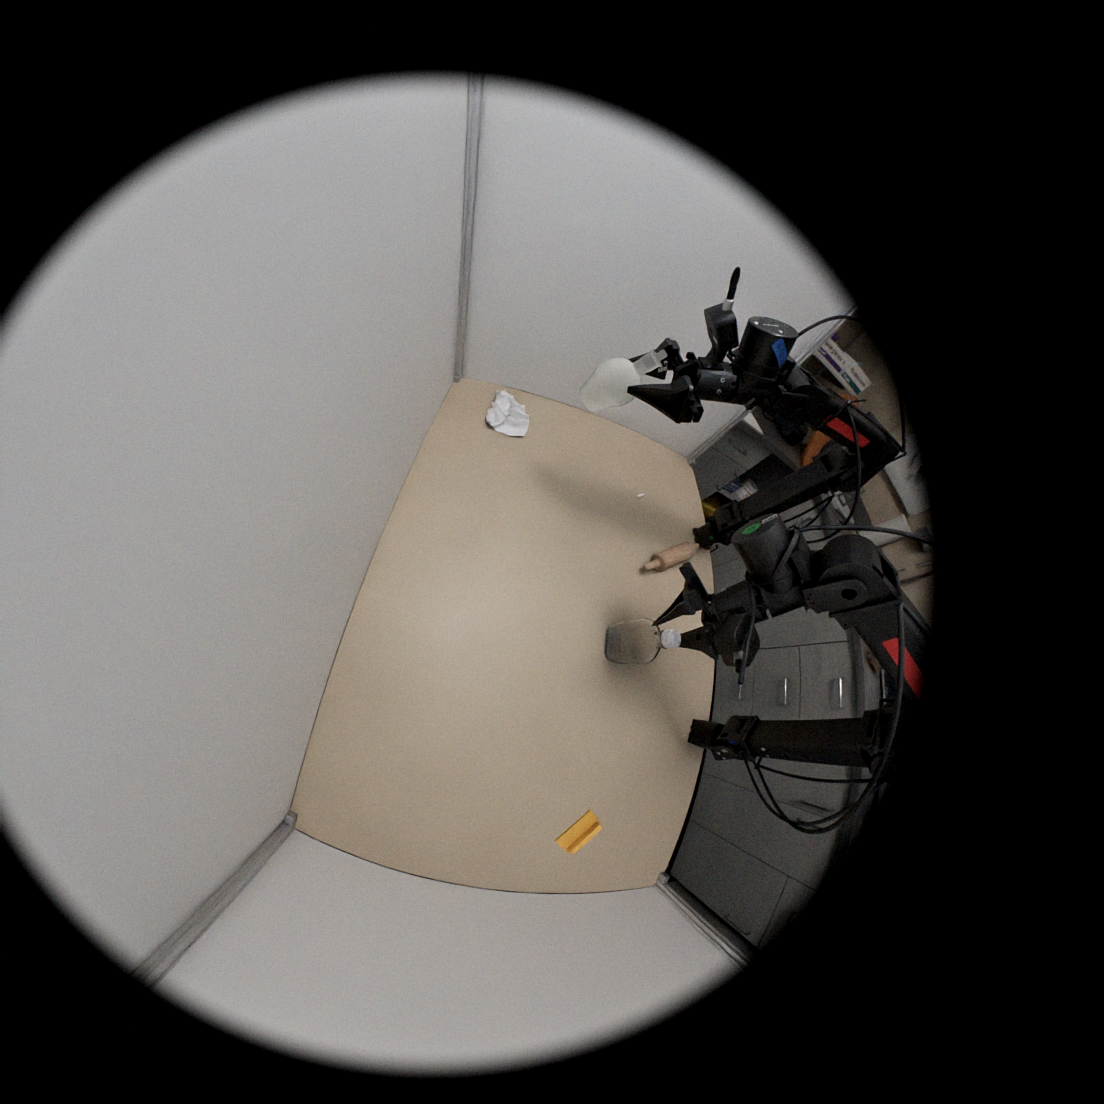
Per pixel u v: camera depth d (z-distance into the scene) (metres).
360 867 0.270
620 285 0.272
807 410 0.109
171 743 0.112
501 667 0.400
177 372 0.073
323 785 0.337
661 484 0.521
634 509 0.494
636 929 0.142
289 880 0.199
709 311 0.118
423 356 0.368
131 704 0.085
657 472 0.534
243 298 0.081
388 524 0.484
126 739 0.079
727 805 0.566
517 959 0.131
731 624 0.162
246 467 0.144
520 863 0.283
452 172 0.139
